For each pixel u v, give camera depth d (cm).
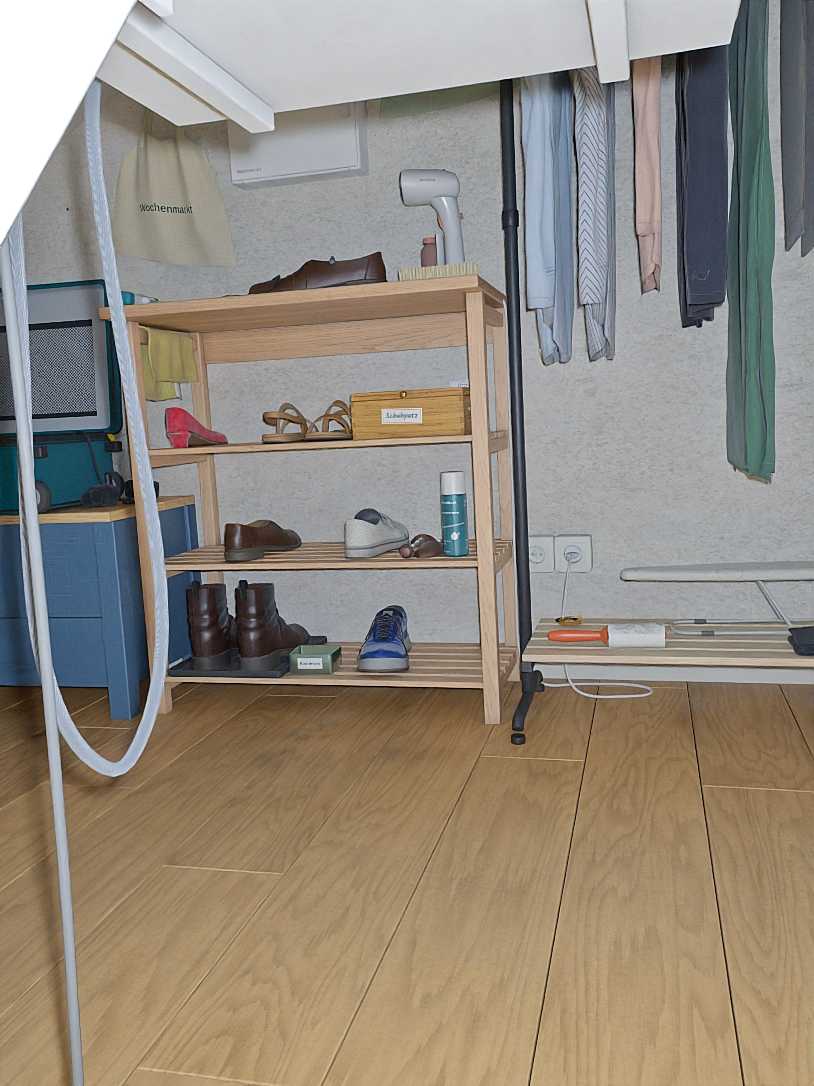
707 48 147.4
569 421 210.3
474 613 221.7
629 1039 93.7
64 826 61.6
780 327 197.0
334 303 184.5
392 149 212.1
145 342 203.2
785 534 202.2
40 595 59.5
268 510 231.4
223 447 195.7
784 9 172.0
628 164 200.2
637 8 56.9
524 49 62.1
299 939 114.4
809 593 202.6
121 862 137.6
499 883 125.2
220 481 233.6
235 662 213.8
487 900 121.0
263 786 162.9
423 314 212.6
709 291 152.8
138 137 226.8
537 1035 95.5
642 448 207.1
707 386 202.1
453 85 67.9
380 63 63.1
